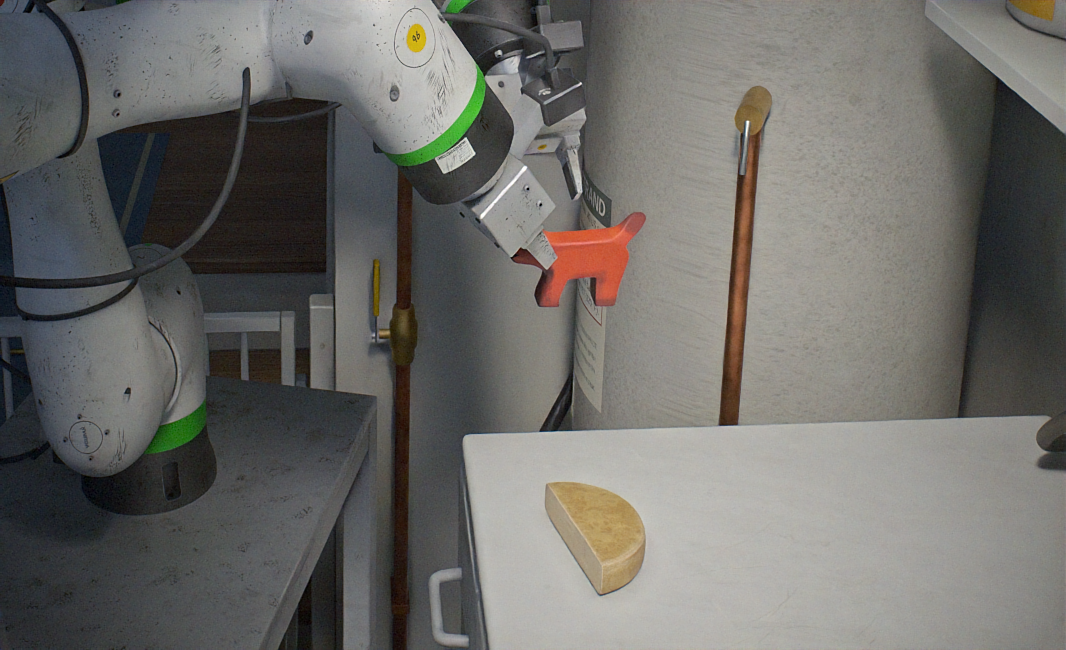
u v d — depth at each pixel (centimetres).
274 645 162.2
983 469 162.0
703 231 177.2
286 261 302.7
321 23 123.0
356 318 234.3
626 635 135.1
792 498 155.6
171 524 174.0
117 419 154.2
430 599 157.7
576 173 146.0
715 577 143.2
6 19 114.9
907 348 181.8
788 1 167.0
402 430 232.6
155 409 158.4
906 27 168.8
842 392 180.0
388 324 235.2
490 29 146.5
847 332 177.9
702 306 179.5
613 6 182.1
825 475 159.7
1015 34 146.2
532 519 150.4
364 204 229.4
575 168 146.2
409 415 233.0
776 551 147.3
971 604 141.1
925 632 137.2
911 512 154.2
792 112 170.3
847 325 177.6
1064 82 133.5
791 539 149.2
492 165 130.1
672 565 144.6
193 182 334.2
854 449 164.5
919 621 138.5
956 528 152.0
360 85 122.8
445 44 125.6
